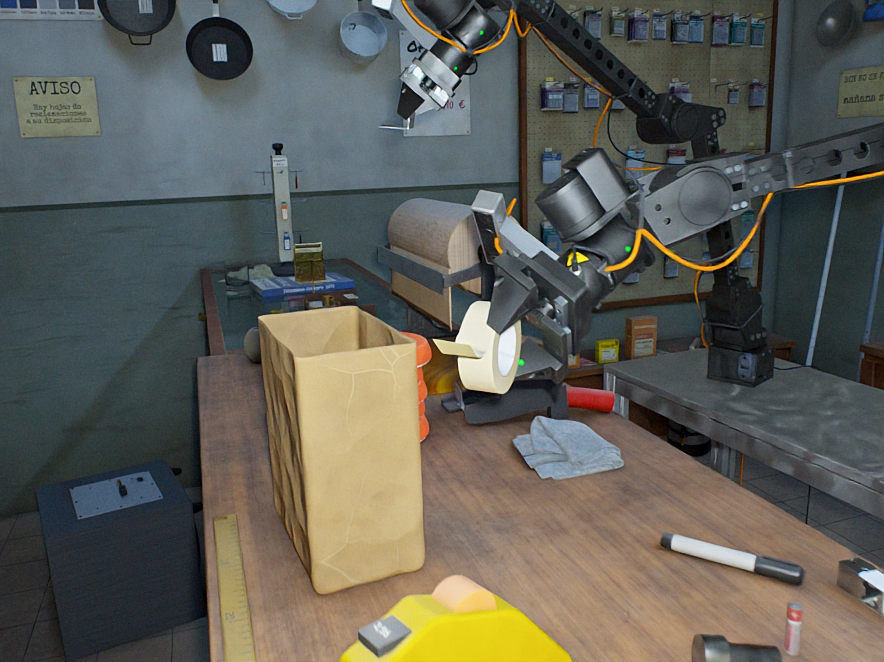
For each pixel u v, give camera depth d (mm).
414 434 717
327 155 3000
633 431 1103
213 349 1664
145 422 2984
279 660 622
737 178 666
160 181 2820
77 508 2091
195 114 2811
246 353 1539
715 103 3496
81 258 2785
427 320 1683
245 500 919
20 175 2664
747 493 893
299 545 767
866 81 3216
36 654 2053
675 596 693
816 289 3612
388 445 710
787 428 1190
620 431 1105
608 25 3242
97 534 2000
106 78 2689
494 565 757
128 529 2043
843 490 1051
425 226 1352
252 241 2975
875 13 3011
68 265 2776
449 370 1440
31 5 2564
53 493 2199
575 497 899
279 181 2676
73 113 2675
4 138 2623
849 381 1412
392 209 3132
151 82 2740
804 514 2701
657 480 938
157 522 2083
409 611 487
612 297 3530
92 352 2866
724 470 1730
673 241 662
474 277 1211
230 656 627
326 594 715
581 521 841
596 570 741
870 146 684
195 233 2899
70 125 2680
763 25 3490
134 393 2948
